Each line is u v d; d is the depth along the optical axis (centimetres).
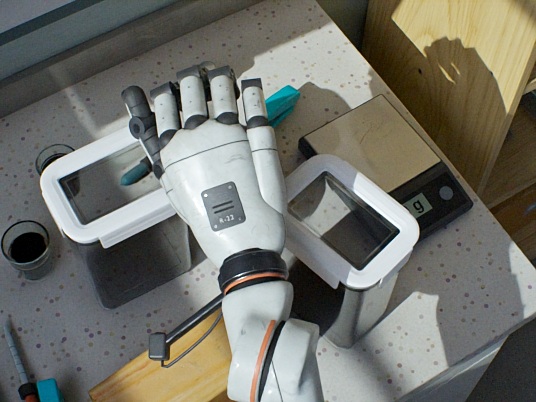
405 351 108.6
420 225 115.2
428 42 141.4
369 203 96.0
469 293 112.8
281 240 86.2
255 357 79.3
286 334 80.3
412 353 108.5
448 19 133.2
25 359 106.4
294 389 78.8
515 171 162.8
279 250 86.5
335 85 128.5
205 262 113.9
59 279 112.0
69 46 122.8
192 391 96.1
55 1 114.7
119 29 124.9
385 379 106.8
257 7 135.5
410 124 125.5
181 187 86.5
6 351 106.8
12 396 104.0
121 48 126.8
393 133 120.3
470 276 114.0
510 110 130.6
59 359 106.6
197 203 86.2
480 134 140.2
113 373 96.8
